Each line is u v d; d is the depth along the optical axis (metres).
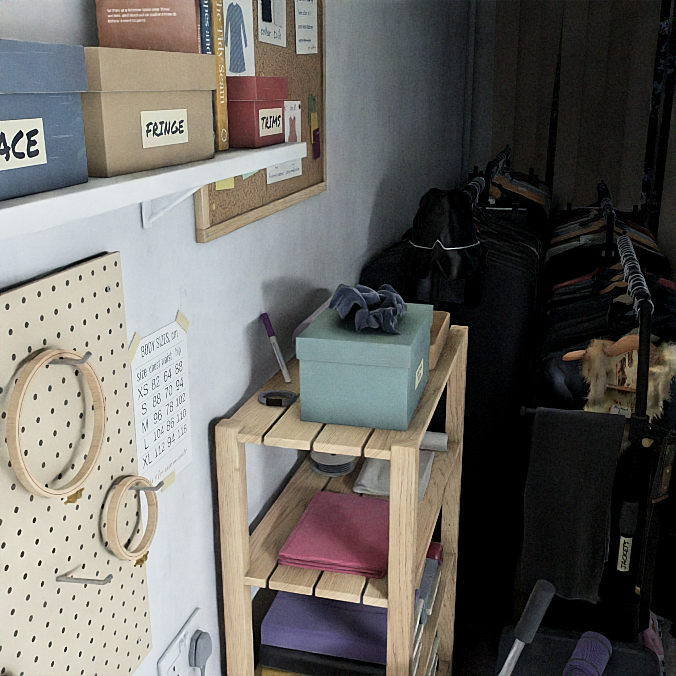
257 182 1.477
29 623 0.885
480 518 2.419
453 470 1.972
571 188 4.372
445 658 2.132
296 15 1.606
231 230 1.363
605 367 2.009
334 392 1.357
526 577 2.032
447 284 2.159
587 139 4.305
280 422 1.383
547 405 2.069
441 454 1.886
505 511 2.400
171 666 1.282
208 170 0.820
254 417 1.404
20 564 0.861
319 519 1.556
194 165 0.802
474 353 2.274
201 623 1.387
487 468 2.366
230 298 1.423
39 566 0.895
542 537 1.985
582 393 2.025
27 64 0.569
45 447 0.888
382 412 1.346
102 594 1.030
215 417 1.399
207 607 1.430
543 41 4.240
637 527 2.101
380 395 1.338
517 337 2.233
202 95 0.841
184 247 1.233
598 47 4.162
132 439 1.074
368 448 1.285
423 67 3.066
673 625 2.137
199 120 0.840
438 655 2.135
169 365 1.213
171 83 0.773
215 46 0.932
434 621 1.779
